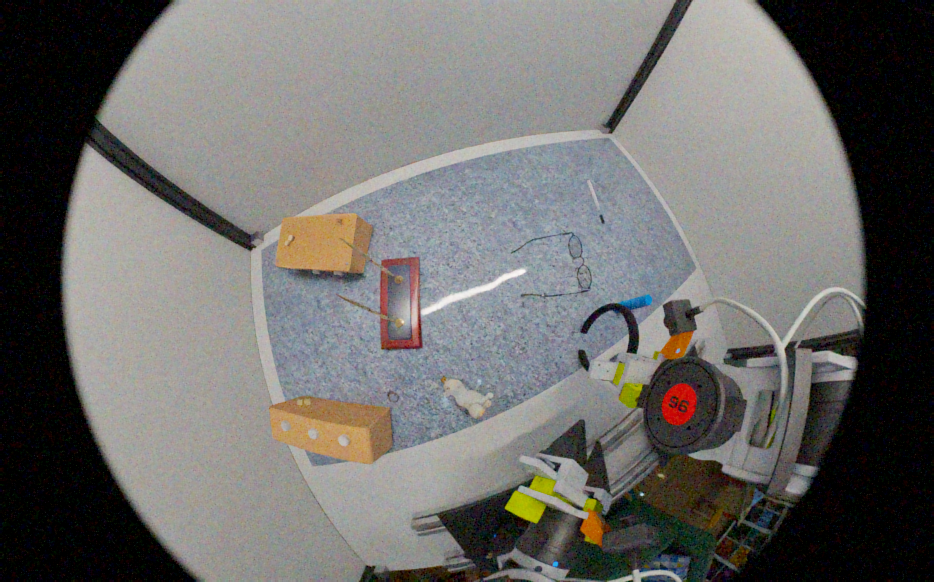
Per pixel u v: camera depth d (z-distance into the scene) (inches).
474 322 15.30
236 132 7.51
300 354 14.01
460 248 16.85
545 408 13.63
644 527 2.04
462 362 14.49
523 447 12.75
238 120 6.96
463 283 16.08
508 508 4.56
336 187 17.63
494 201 18.22
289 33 4.50
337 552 7.18
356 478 11.41
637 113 17.45
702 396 2.45
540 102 16.83
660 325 15.47
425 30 7.96
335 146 13.67
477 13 7.46
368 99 11.38
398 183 18.59
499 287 16.07
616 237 17.77
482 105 15.66
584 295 16.06
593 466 6.53
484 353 14.70
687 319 5.70
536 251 16.99
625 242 17.67
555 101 17.02
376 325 15.00
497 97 15.19
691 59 6.91
